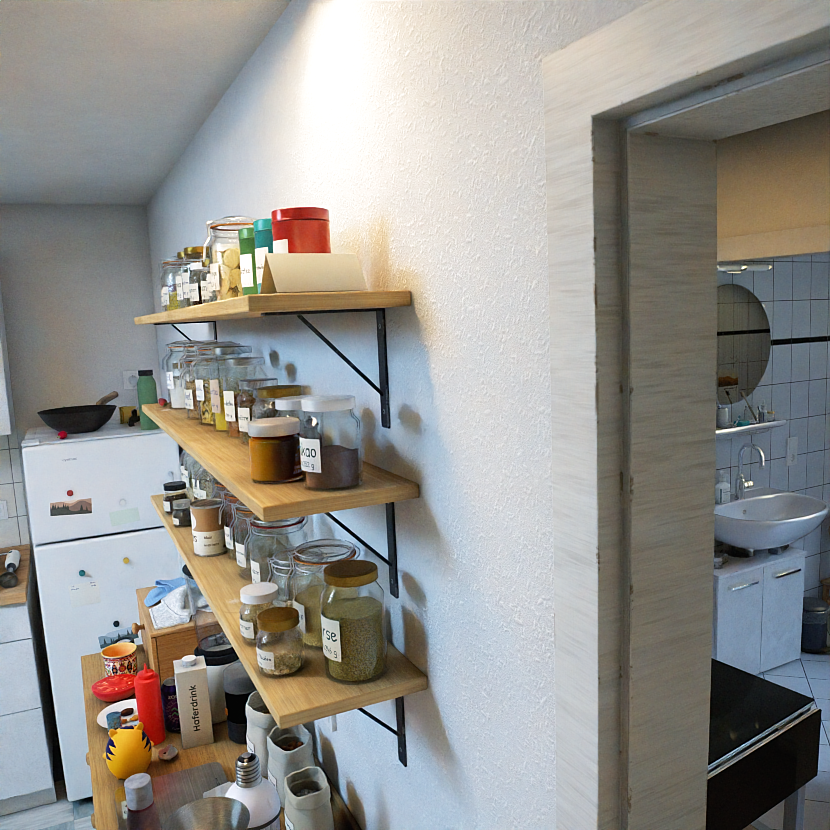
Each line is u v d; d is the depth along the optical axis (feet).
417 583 3.314
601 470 2.047
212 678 5.735
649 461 2.070
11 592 8.768
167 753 5.233
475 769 2.975
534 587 2.461
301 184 4.247
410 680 3.270
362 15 3.264
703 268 2.089
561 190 2.061
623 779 2.186
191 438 4.728
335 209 3.791
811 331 13.046
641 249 1.982
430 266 2.911
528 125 2.243
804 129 6.955
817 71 1.457
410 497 3.173
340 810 4.613
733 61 1.509
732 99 1.653
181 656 6.246
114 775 5.107
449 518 2.971
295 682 3.289
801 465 13.282
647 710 2.169
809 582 13.741
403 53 2.942
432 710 3.301
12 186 8.851
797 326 12.864
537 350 2.319
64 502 8.814
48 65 4.889
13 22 4.156
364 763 4.234
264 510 2.895
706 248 2.087
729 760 5.784
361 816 4.387
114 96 5.655
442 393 2.923
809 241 6.992
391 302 3.044
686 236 2.049
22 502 10.467
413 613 3.387
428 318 2.970
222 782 4.905
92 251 10.566
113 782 5.025
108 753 4.964
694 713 2.262
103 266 10.652
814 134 6.868
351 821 4.452
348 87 3.486
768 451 12.842
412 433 3.210
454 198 2.691
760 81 1.545
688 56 1.609
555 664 2.310
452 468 2.907
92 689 6.115
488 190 2.481
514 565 2.562
